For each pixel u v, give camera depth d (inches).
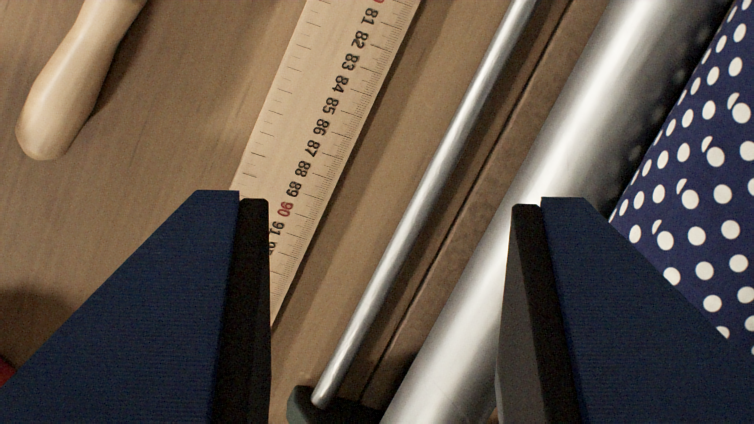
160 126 21.59
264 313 3.71
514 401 3.67
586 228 3.69
